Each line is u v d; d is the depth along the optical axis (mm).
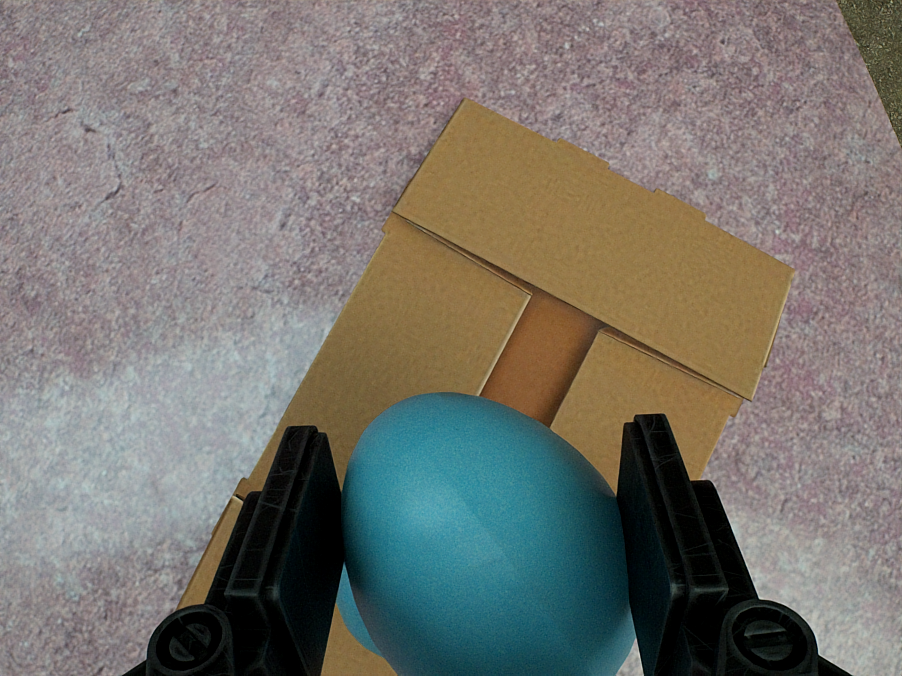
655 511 96
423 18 267
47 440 243
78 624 233
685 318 237
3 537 238
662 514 96
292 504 105
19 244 254
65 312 250
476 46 266
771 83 264
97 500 240
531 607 105
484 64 264
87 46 266
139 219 255
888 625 234
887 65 1027
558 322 249
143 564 237
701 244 249
